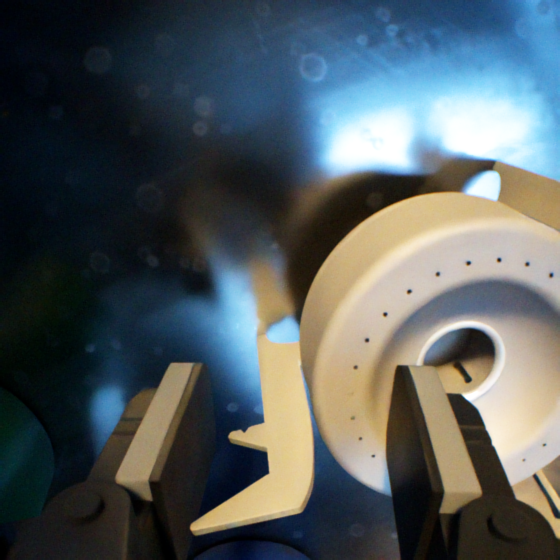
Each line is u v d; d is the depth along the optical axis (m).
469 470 0.063
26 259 0.120
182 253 0.119
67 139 0.101
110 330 0.133
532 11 0.073
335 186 0.107
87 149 0.102
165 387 0.086
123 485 0.069
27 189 0.108
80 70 0.090
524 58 0.081
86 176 0.107
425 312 0.087
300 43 0.086
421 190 0.106
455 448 0.067
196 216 0.113
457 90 0.089
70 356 0.138
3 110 0.095
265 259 0.119
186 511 0.083
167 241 0.117
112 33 0.085
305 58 0.088
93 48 0.087
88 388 0.145
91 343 0.136
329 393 0.092
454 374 0.109
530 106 0.089
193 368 0.091
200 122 0.099
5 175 0.106
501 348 0.093
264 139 0.101
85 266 0.121
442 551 0.060
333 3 0.079
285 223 0.113
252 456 0.160
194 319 0.130
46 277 0.123
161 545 0.074
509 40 0.079
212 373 0.141
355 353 0.087
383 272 0.077
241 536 0.185
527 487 0.166
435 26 0.080
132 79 0.092
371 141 0.099
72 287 0.125
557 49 0.078
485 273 0.076
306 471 0.084
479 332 0.101
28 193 0.109
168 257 0.120
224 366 0.140
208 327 0.132
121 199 0.110
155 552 0.071
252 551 0.179
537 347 0.090
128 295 0.126
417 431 0.070
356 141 0.100
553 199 0.077
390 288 0.079
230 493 0.171
